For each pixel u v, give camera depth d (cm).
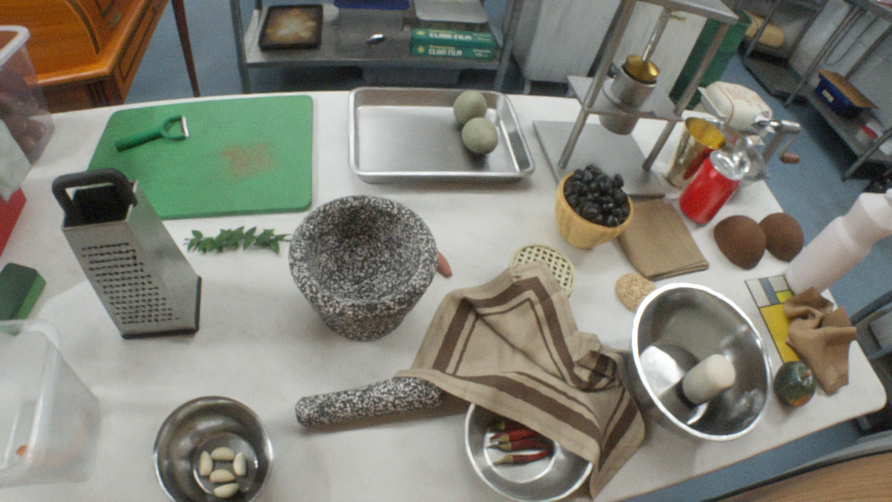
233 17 159.4
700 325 61.8
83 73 81.9
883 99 237.7
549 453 52.0
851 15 214.8
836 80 243.8
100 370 49.6
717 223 78.9
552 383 52.2
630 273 68.8
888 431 123.4
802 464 126.0
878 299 134.5
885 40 233.6
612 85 71.3
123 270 43.9
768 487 80.1
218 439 47.8
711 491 119.5
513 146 82.3
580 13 180.4
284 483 46.4
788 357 63.7
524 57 205.7
